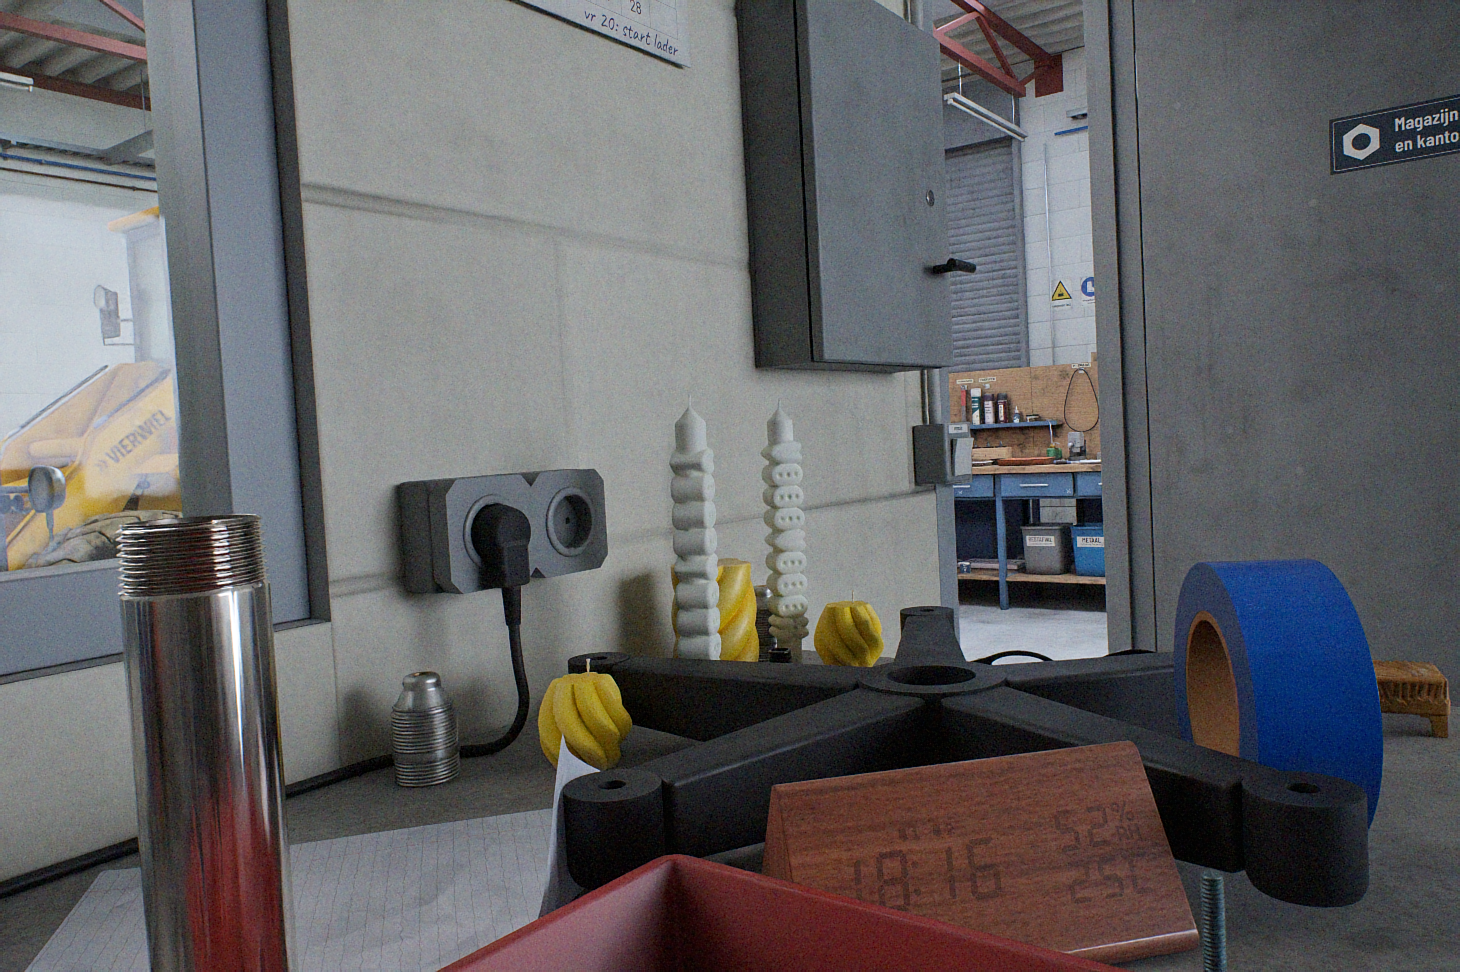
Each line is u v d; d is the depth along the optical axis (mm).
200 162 639
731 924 386
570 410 856
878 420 1272
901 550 1315
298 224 668
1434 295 1871
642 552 922
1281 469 2039
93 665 565
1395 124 1888
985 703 555
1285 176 2001
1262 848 401
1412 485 1910
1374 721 436
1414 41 1863
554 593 836
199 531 297
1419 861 471
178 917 297
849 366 1126
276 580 669
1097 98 2232
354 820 600
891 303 1131
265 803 309
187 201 651
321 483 673
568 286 854
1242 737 462
